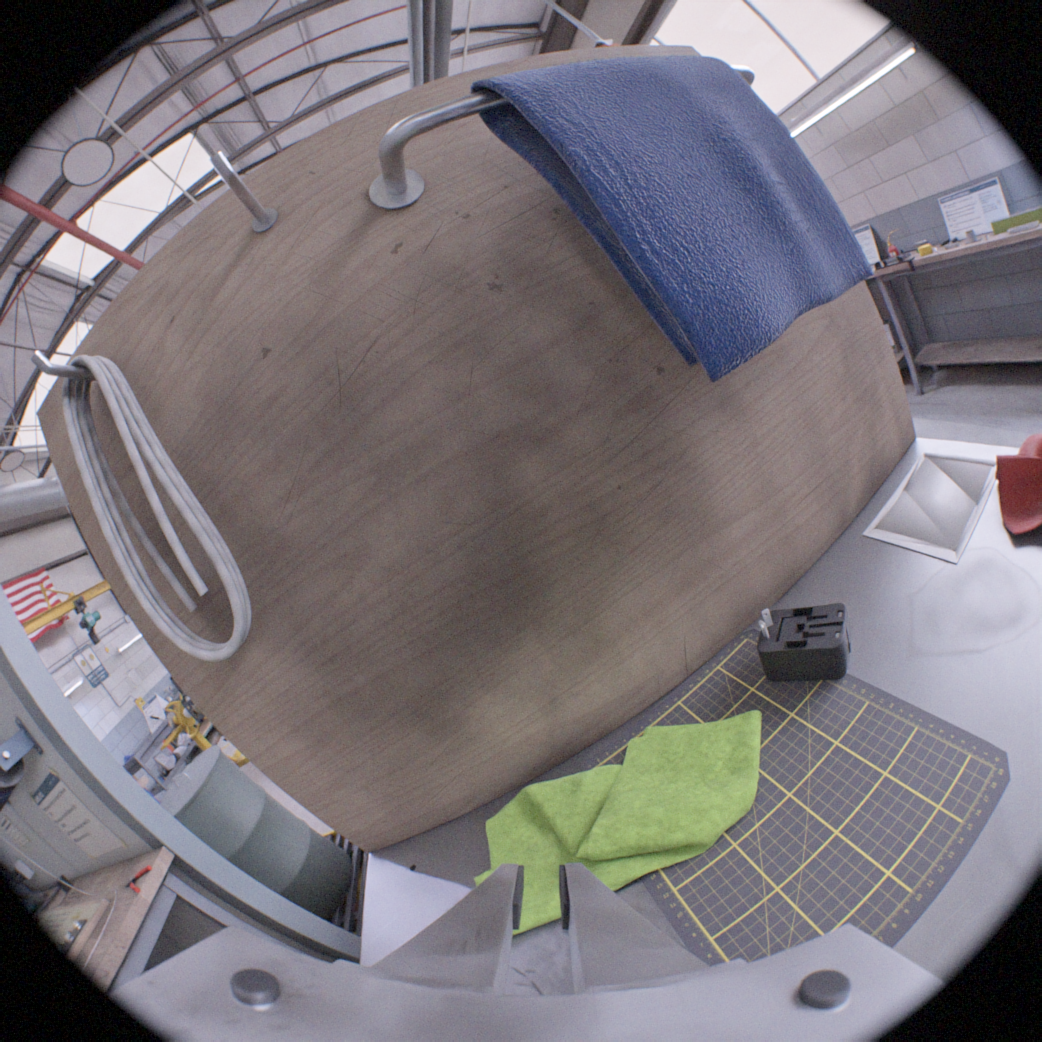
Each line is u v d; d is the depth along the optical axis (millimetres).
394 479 284
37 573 2890
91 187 1460
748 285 200
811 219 209
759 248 202
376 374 268
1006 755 88
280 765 311
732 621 359
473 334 274
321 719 309
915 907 71
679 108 170
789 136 183
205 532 239
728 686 318
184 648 229
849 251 214
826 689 244
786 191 199
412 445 282
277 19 887
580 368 291
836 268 218
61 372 154
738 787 215
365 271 250
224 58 955
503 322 275
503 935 59
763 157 186
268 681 294
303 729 308
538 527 308
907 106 682
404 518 291
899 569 273
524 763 350
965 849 73
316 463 272
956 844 79
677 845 200
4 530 2423
